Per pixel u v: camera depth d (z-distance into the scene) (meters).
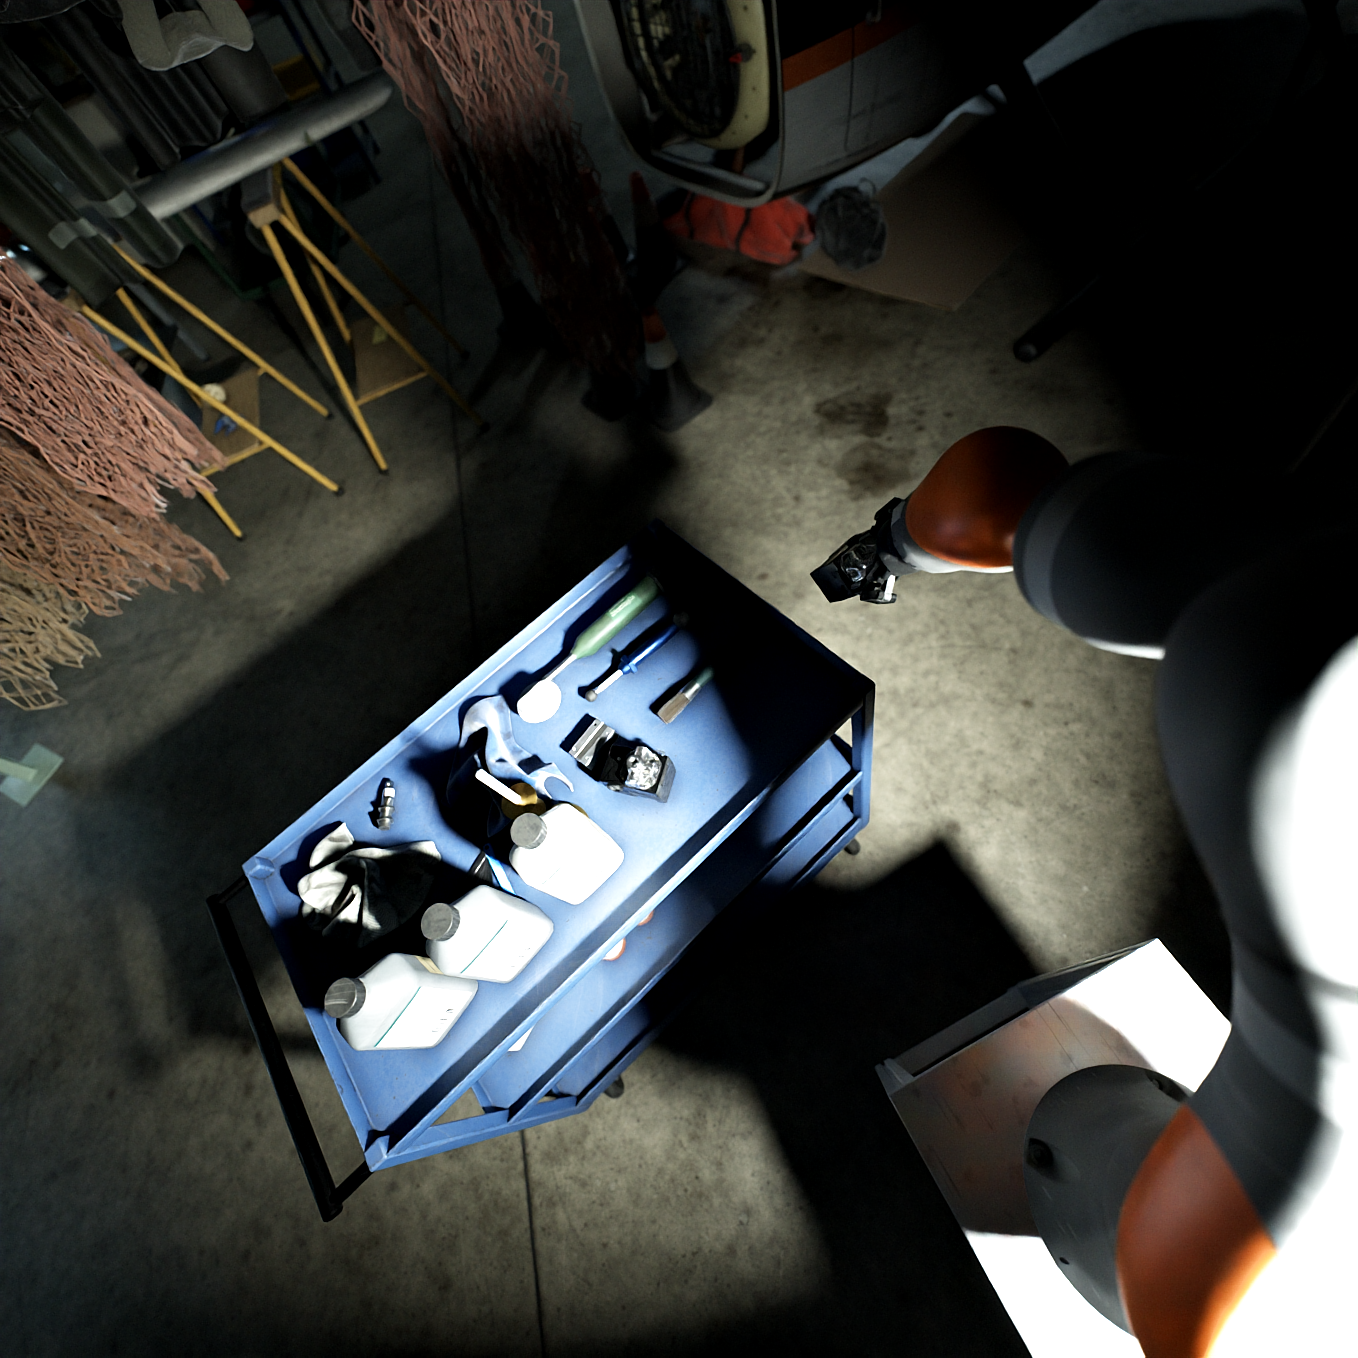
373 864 1.024
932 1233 1.343
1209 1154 0.387
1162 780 1.640
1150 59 3.106
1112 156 2.833
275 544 2.902
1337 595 0.260
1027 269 2.623
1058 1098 0.741
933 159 3.116
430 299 3.603
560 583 2.408
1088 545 0.433
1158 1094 0.683
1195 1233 0.383
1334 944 0.288
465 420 3.010
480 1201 1.552
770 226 2.977
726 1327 1.348
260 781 2.296
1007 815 1.685
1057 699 1.794
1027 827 1.661
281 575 2.793
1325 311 2.195
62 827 2.407
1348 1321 0.328
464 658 2.346
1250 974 0.354
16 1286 1.700
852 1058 1.516
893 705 1.894
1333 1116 0.325
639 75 2.362
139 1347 1.572
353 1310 1.508
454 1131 0.984
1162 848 1.571
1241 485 0.390
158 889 2.181
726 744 1.029
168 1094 1.846
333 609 2.621
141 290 3.487
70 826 2.401
